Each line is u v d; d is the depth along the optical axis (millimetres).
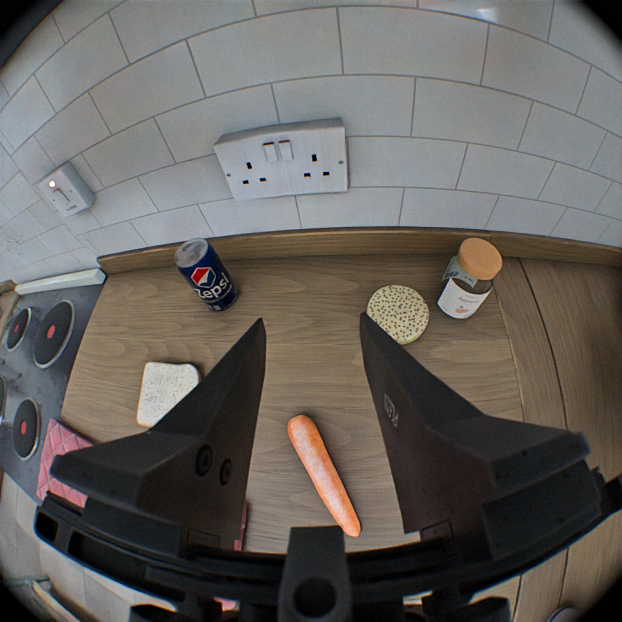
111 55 151
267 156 264
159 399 339
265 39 170
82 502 254
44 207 333
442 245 403
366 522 246
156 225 405
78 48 127
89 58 144
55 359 430
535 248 370
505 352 323
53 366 424
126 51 153
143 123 241
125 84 189
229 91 221
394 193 337
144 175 313
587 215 282
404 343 349
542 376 292
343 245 426
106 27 119
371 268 427
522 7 85
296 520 257
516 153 241
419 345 351
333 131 236
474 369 320
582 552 133
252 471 294
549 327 326
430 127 243
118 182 317
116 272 515
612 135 152
